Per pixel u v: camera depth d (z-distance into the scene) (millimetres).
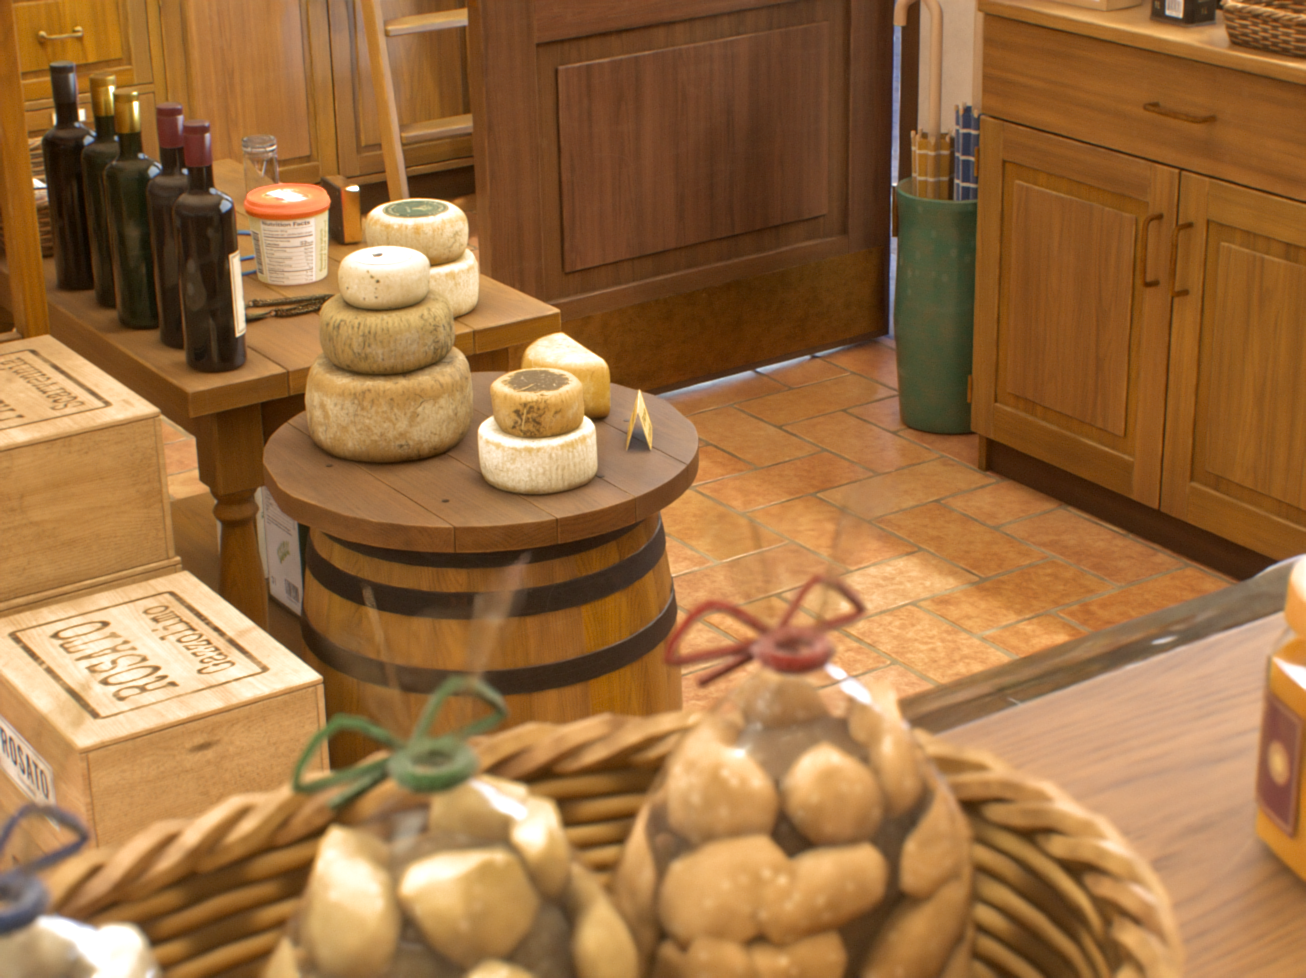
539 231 4577
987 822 544
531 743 560
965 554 4136
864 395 4874
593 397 2869
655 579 2817
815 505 4350
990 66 4187
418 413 2747
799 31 4809
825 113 4909
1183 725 753
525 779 562
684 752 481
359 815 545
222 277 2942
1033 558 4115
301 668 2545
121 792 2435
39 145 3734
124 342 3101
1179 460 4018
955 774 547
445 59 6130
